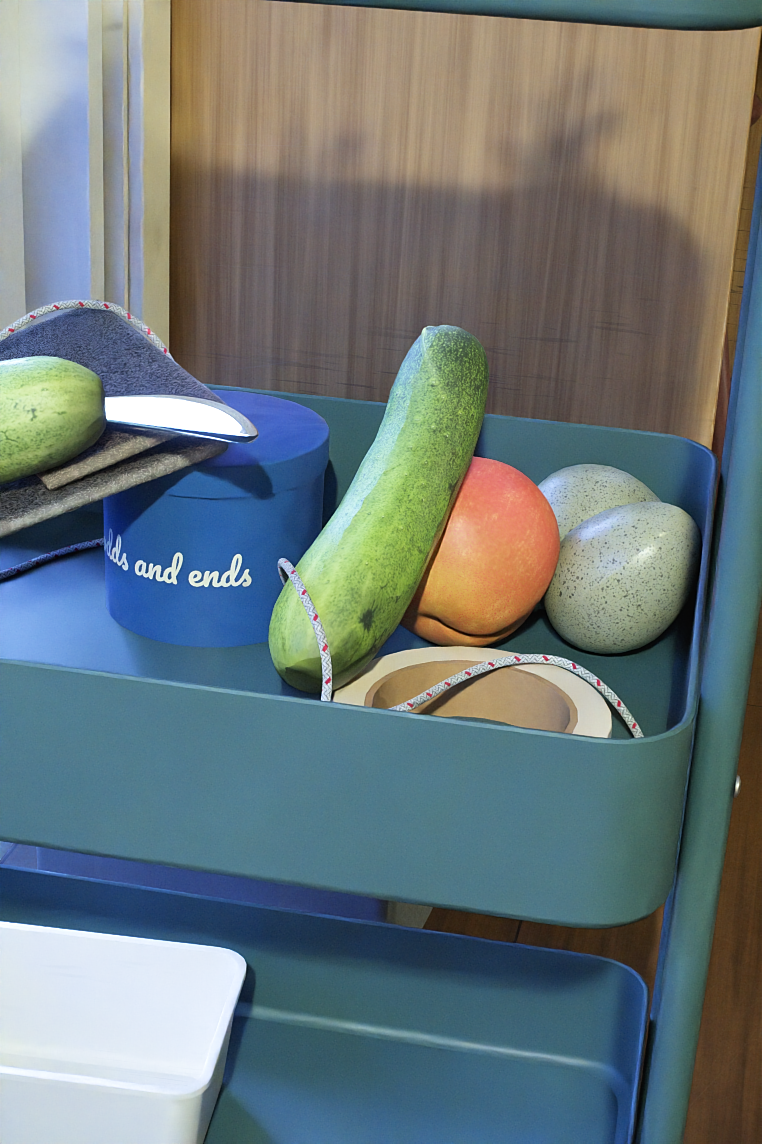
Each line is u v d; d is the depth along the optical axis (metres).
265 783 0.627
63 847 0.655
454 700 0.756
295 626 0.705
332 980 1.032
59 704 0.631
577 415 1.530
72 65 1.390
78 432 0.709
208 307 1.568
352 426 0.902
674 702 0.776
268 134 1.499
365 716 0.610
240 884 1.240
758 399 0.582
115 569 0.815
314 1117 0.971
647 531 0.779
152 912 1.038
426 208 1.493
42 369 0.707
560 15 0.514
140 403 0.744
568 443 0.884
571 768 0.603
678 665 0.809
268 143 1.502
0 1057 0.998
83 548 0.894
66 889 1.043
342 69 1.465
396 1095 0.990
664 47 1.403
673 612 0.792
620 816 0.608
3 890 1.052
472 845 0.621
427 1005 1.026
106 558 0.825
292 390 1.579
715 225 1.445
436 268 1.510
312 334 1.556
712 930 0.666
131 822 0.644
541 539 0.780
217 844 0.641
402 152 1.480
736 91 1.403
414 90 1.458
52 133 1.414
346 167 1.495
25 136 1.420
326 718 0.613
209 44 1.481
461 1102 0.987
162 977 0.983
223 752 0.626
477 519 0.768
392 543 0.720
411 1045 1.029
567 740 0.599
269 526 0.791
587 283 1.486
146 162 1.455
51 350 0.827
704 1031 1.228
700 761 0.636
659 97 1.418
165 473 0.753
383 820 0.624
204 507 0.779
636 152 1.437
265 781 0.627
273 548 0.797
